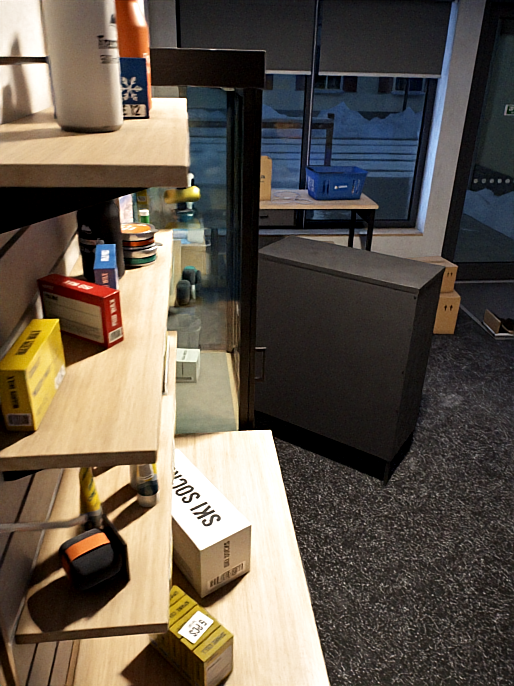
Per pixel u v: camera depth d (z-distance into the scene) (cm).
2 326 66.6
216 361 212.9
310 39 432.7
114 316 76.8
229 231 198.8
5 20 70.9
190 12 416.2
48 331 64.7
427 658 194.9
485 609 213.1
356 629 204.2
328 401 273.8
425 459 293.1
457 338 423.9
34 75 83.8
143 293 95.9
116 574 75.8
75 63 59.4
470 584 223.2
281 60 437.0
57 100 62.2
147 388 68.5
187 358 196.5
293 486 271.8
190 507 117.1
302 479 276.6
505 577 226.7
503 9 435.0
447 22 438.3
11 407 58.6
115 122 63.9
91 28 58.5
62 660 90.9
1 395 57.9
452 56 443.1
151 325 84.6
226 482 143.9
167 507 87.3
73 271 104.7
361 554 235.4
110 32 60.2
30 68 81.7
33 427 59.9
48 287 78.9
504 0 430.5
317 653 103.0
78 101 61.1
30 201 52.1
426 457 294.6
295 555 123.2
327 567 228.9
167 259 112.4
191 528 111.9
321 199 437.3
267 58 435.3
